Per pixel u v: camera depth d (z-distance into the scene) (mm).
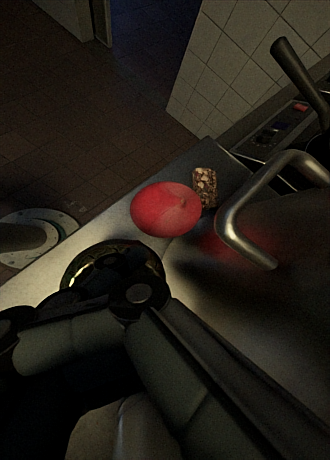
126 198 228
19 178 978
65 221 965
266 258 63
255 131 364
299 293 55
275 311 59
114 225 219
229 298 82
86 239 207
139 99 1276
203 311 99
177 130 1327
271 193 302
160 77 1360
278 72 764
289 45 249
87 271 158
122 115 1218
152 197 143
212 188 249
